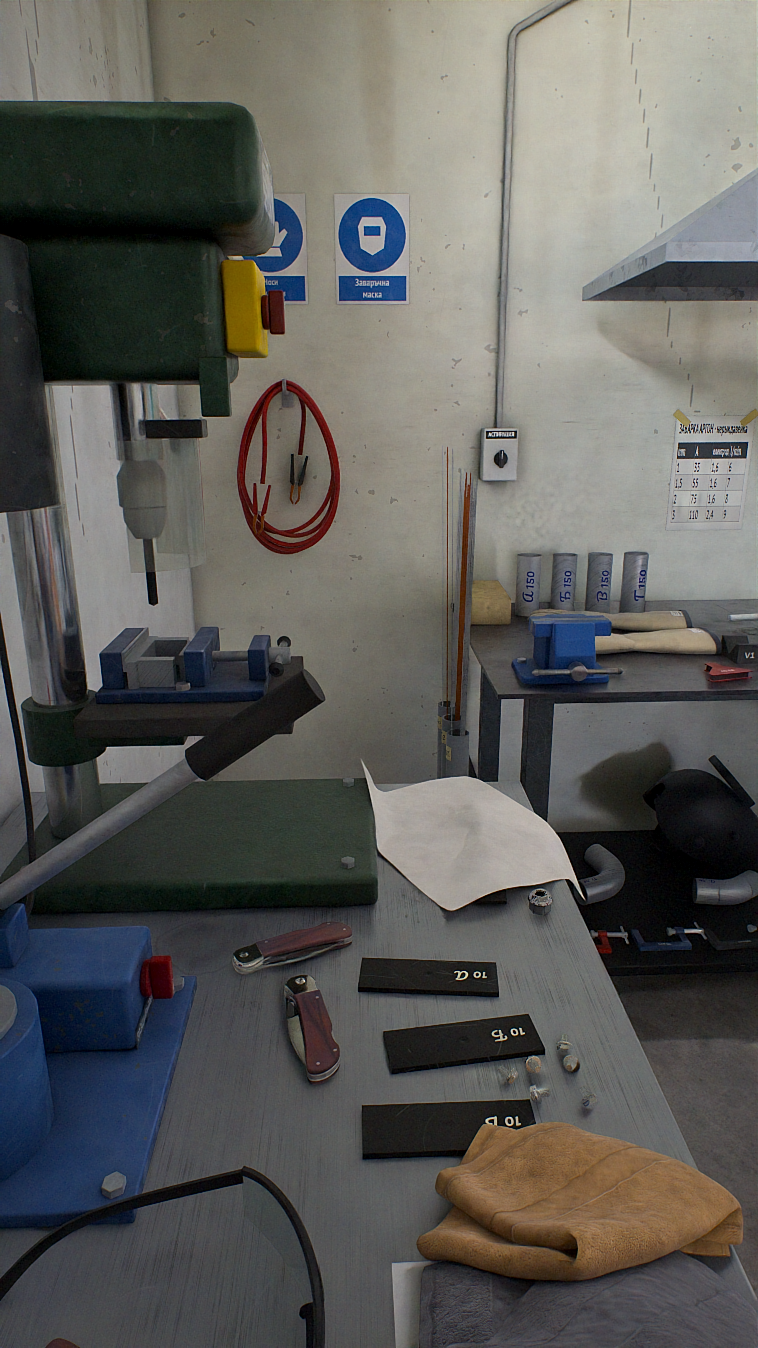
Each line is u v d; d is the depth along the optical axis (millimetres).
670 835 2126
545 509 2227
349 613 2292
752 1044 1873
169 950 763
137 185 658
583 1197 488
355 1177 536
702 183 2005
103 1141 549
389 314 2066
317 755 2415
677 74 1935
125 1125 561
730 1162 1580
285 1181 533
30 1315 455
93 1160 535
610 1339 368
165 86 1901
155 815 943
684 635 1756
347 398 2122
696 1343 368
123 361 720
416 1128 566
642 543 2265
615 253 2044
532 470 2195
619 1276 431
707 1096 1732
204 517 2197
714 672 1573
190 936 783
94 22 1460
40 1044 545
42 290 701
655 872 2150
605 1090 603
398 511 2213
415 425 2148
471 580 1654
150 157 653
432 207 1998
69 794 876
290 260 2018
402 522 2222
